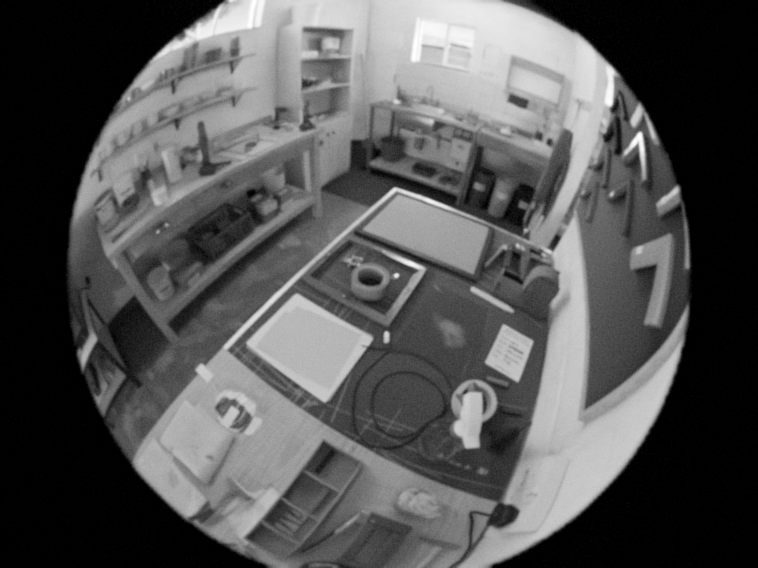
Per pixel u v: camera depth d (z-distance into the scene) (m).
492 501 0.400
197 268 1.546
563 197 1.691
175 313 1.437
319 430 0.507
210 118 1.606
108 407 0.845
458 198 2.866
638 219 0.348
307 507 0.381
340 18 2.023
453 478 0.447
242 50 1.445
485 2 1.594
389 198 1.119
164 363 1.365
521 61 1.982
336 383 0.583
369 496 0.416
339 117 2.578
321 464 0.447
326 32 2.012
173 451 0.389
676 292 0.179
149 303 1.208
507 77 2.148
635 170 0.370
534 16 1.400
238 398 0.529
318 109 2.614
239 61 1.403
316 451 0.459
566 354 0.557
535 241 2.097
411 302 0.769
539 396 0.582
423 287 0.812
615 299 0.380
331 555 0.302
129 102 0.737
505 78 2.221
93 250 1.061
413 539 0.345
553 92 2.025
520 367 0.639
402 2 2.020
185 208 1.247
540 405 0.548
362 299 0.756
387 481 0.441
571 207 2.716
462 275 0.845
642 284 0.294
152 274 1.369
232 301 1.787
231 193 2.180
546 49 1.697
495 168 2.983
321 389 0.570
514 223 2.760
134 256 1.026
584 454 0.268
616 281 0.397
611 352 0.329
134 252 1.019
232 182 1.481
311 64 2.151
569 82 1.823
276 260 2.105
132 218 1.035
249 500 0.365
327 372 0.599
